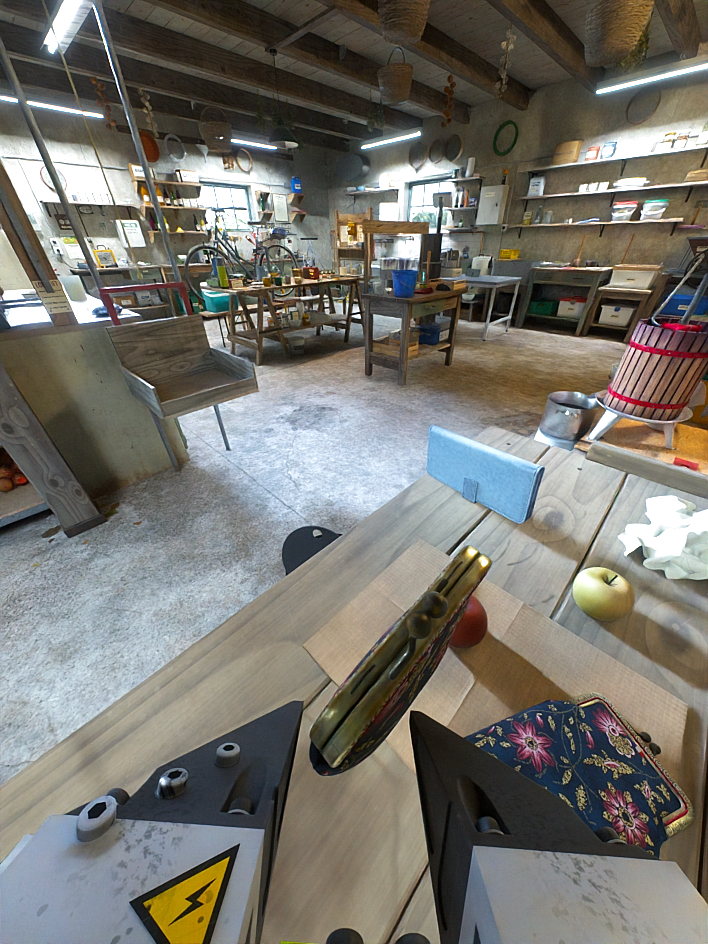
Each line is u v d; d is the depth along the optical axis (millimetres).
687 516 442
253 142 5255
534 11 2681
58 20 2384
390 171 6039
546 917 57
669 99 3638
